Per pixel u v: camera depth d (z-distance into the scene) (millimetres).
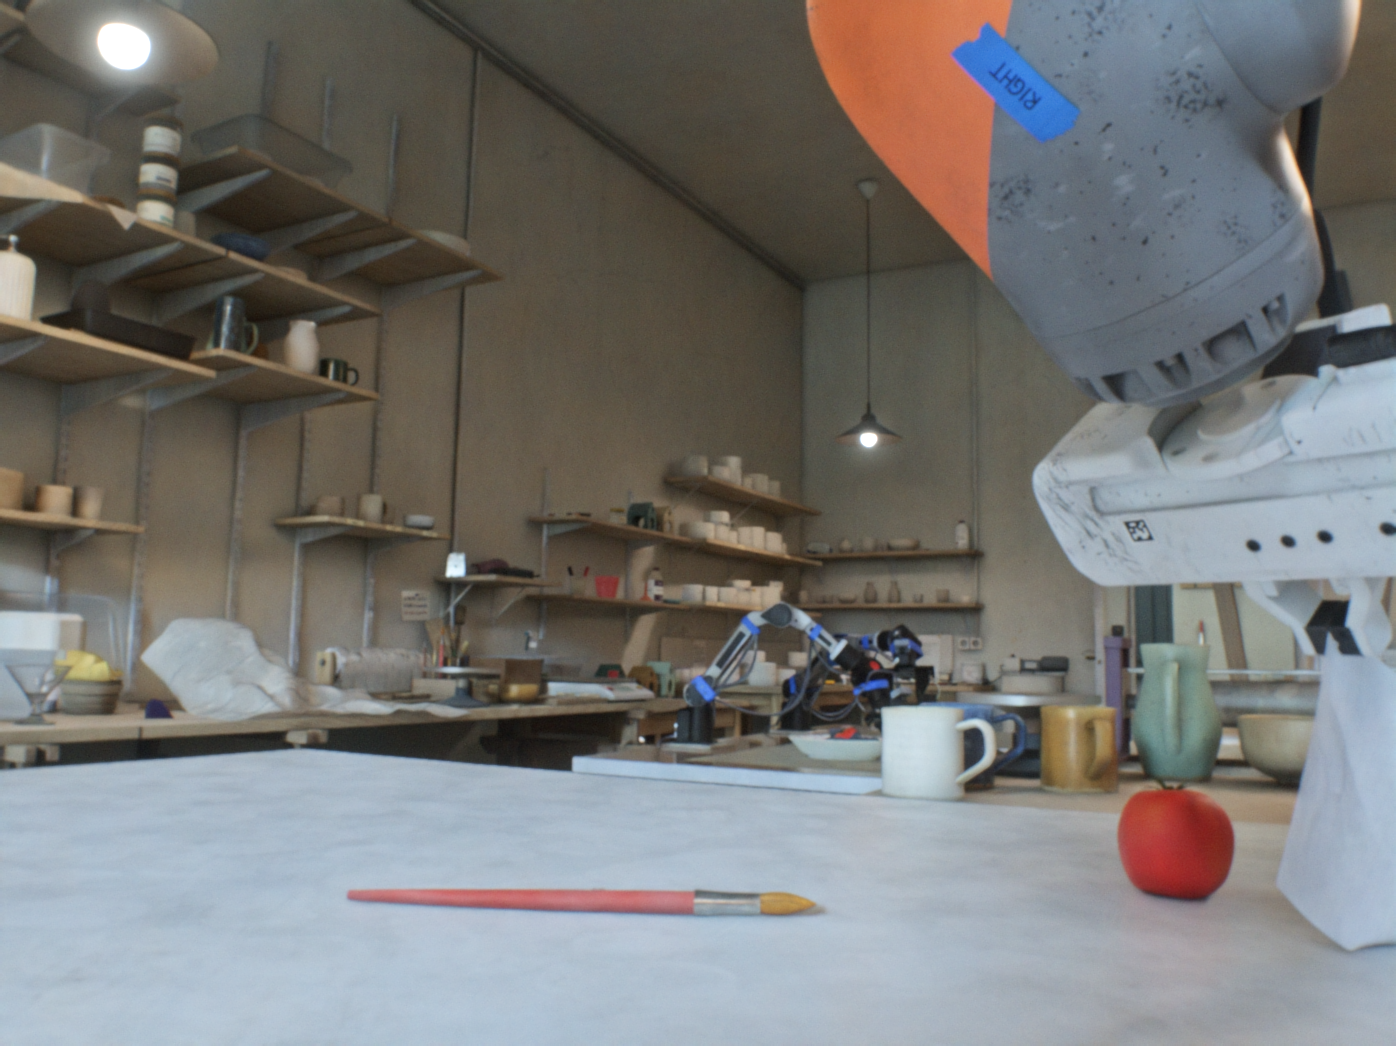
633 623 5350
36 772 987
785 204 6101
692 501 5919
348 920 485
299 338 3115
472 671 3076
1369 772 451
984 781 1226
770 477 6810
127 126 3059
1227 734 2199
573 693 3626
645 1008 374
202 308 3268
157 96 2945
